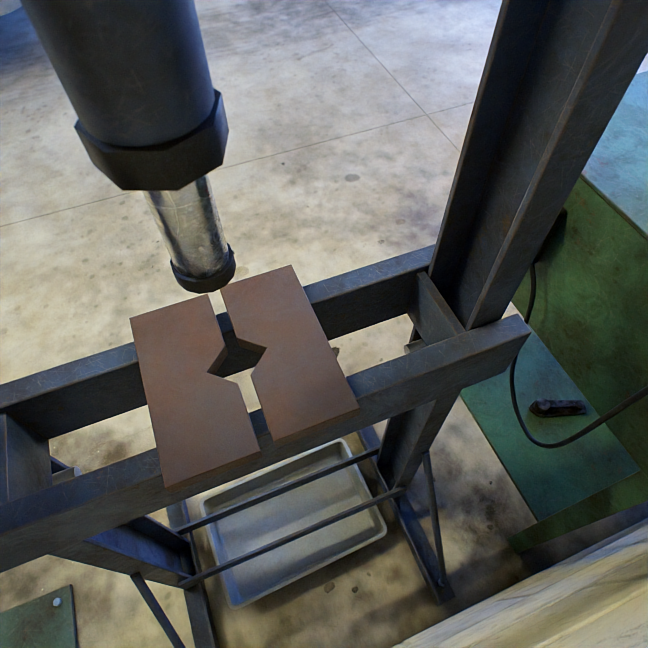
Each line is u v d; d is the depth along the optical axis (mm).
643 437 648
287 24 2688
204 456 431
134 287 1657
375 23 2682
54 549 491
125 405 569
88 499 431
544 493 1053
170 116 223
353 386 490
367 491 1198
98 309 1606
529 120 394
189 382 473
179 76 214
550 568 1104
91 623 1108
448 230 519
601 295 636
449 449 1325
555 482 1066
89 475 443
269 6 2812
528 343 1266
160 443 439
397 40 2574
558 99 359
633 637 332
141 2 184
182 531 1094
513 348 543
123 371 513
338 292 557
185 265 329
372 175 1967
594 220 606
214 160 257
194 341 499
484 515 1228
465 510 1236
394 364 504
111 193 1926
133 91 208
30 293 1648
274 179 1961
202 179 283
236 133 2136
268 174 1978
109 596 1138
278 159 2031
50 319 1586
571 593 634
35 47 2581
